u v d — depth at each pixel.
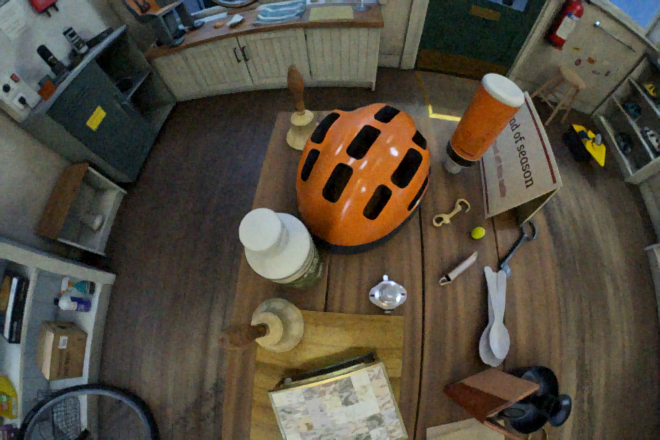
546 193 0.242
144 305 0.994
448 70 1.578
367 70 1.364
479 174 0.380
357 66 1.344
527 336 0.258
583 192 1.091
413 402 0.244
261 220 0.156
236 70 1.385
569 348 0.731
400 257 0.331
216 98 1.639
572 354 0.713
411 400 0.245
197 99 1.671
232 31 1.096
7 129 0.513
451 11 1.108
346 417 0.194
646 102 0.809
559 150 1.249
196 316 0.970
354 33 1.117
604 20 0.633
